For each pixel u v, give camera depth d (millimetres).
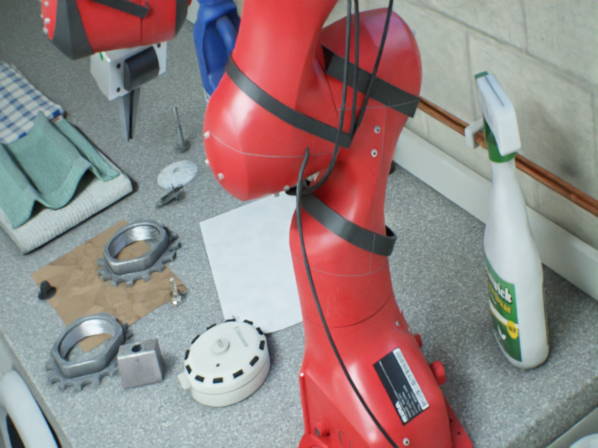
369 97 1266
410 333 1400
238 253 1790
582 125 1462
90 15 1449
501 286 1429
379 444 1326
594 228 1508
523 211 1408
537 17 1471
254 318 1661
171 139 2109
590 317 1506
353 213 1307
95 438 1548
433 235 1714
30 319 1787
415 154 1818
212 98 1257
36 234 1925
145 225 1868
